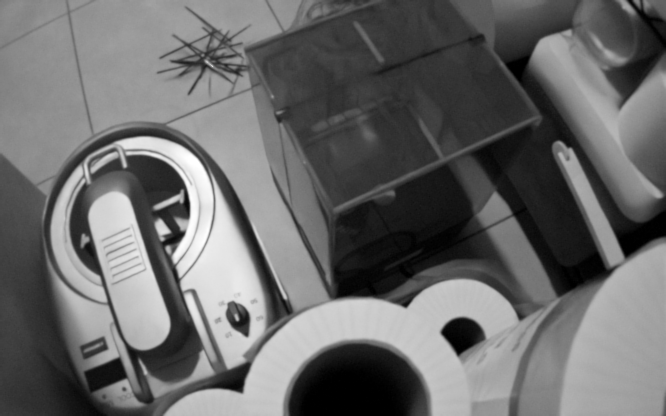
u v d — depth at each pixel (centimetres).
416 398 16.2
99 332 53.6
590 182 53.7
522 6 54.9
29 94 85.9
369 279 70.2
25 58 89.1
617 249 52.8
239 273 56.5
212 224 58.4
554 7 56.5
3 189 57.4
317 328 15.1
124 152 57.8
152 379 51.5
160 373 51.8
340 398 69.1
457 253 76.7
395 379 18.7
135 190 53.3
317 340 14.9
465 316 43.3
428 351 14.9
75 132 82.9
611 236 53.0
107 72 87.4
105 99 85.3
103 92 85.8
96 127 83.3
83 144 62.0
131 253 49.9
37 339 51.8
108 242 50.1
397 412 20.8
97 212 51.4
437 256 76.5
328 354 16.1
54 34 91.1
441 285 44.2
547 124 57.6
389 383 20.6
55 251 58.1
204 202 60.8
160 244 54.0
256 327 54.5
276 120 44.5
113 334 50.7
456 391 14.5
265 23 91.4
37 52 89.6
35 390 45.9
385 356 16.3
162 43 89.7
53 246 58.4
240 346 53.7
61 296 54.8
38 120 83.8
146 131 63.1
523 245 77.3
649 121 42.6
